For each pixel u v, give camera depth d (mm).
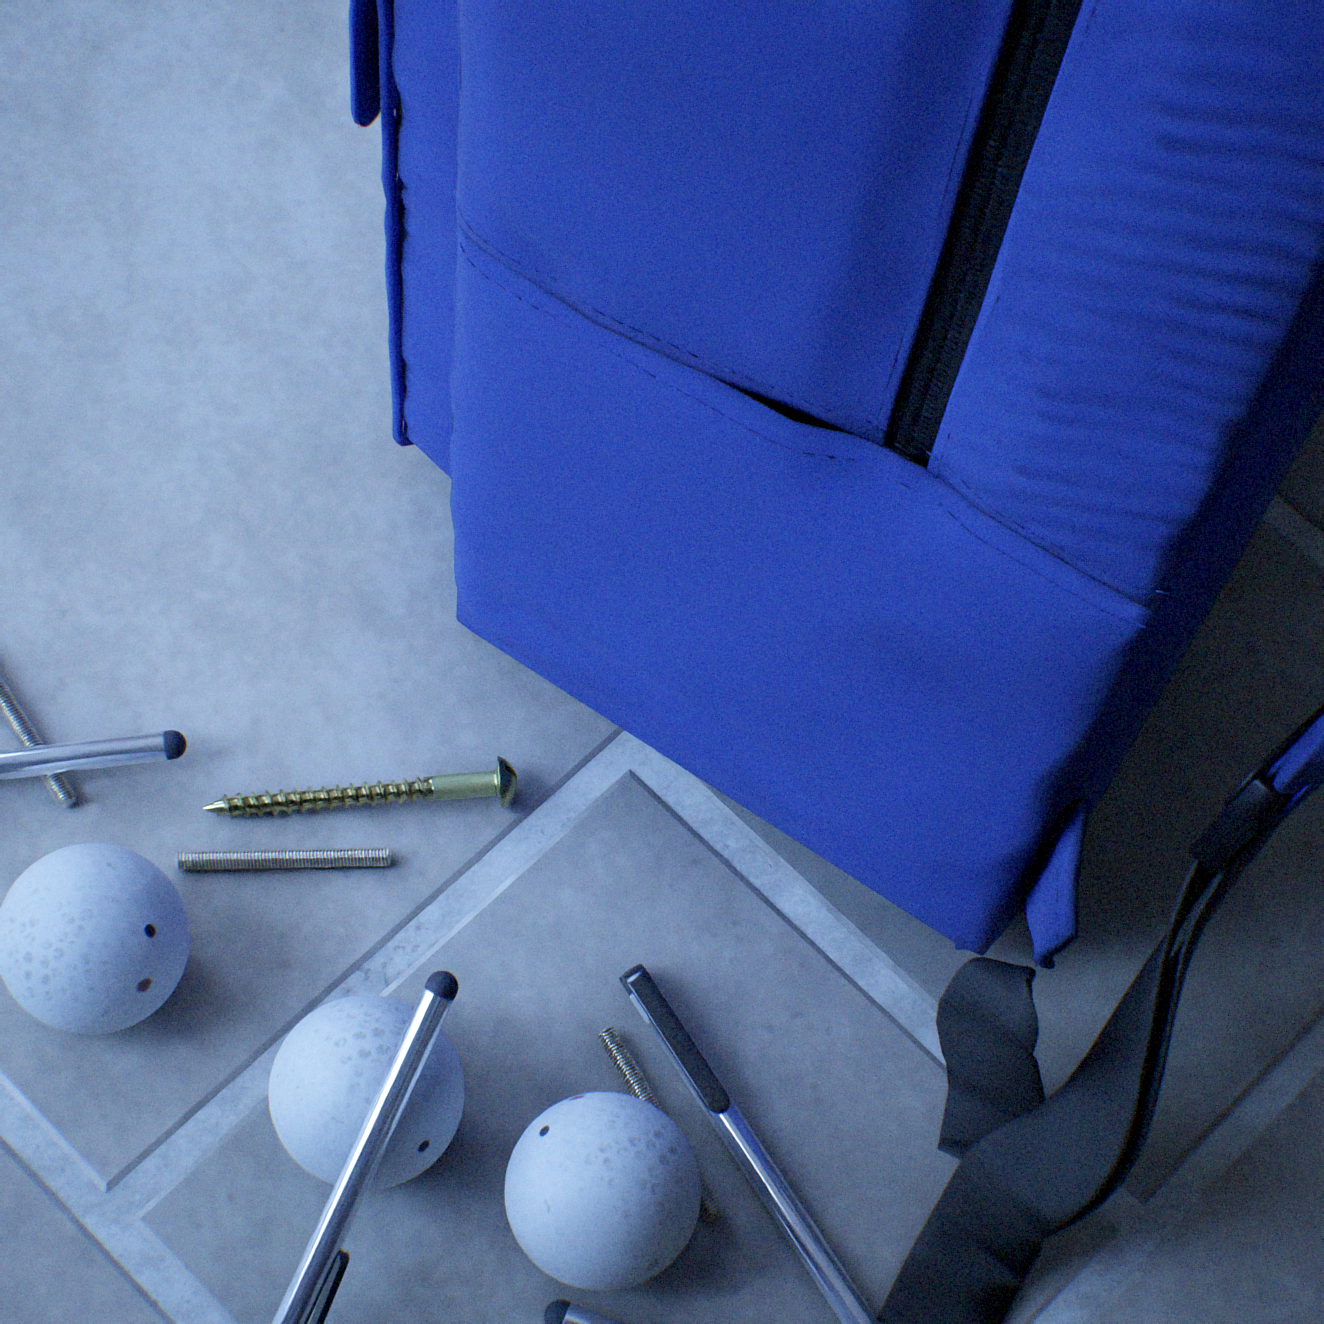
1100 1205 633
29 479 727
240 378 743
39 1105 661
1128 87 428
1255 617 731
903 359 514
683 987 681
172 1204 653
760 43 454
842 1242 658
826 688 605
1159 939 693
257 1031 671
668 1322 648
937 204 476
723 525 578
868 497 546
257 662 710
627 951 684
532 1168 624
